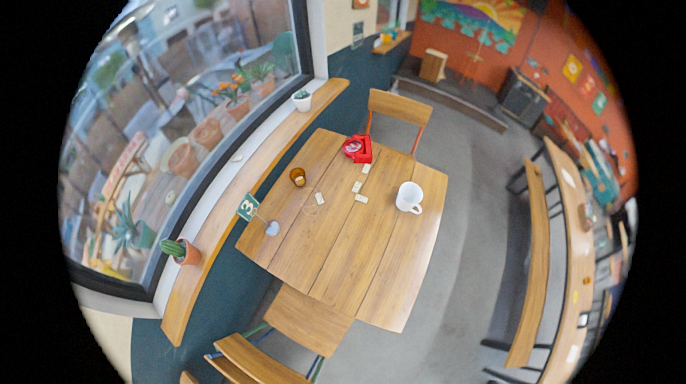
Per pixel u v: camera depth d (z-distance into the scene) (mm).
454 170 1699
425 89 2222
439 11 1767
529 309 625
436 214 673
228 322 751
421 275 564
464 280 1185
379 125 1982
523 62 1586
